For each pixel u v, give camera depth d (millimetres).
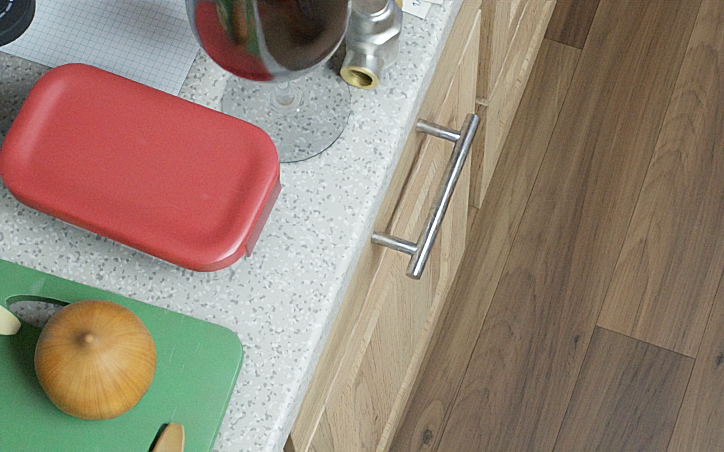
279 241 1036
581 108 2079
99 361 932
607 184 2038
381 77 1077
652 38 2114
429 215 1186
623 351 1955
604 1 2137
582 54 2108
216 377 991
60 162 991
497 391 1941
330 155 1057
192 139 994
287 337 1011
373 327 1361
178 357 997
